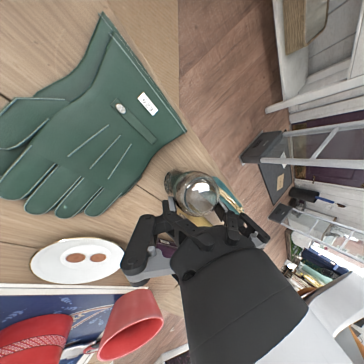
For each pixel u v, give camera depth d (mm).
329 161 645
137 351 1508
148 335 276
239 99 922
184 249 89
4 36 103
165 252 233
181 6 572
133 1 492
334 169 1469
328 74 880
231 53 768
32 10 105
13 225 147
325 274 2969
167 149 207
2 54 105
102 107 140
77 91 131
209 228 118
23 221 150
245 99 949
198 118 813
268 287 56
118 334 256
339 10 705
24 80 115
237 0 679
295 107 1214
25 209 143
